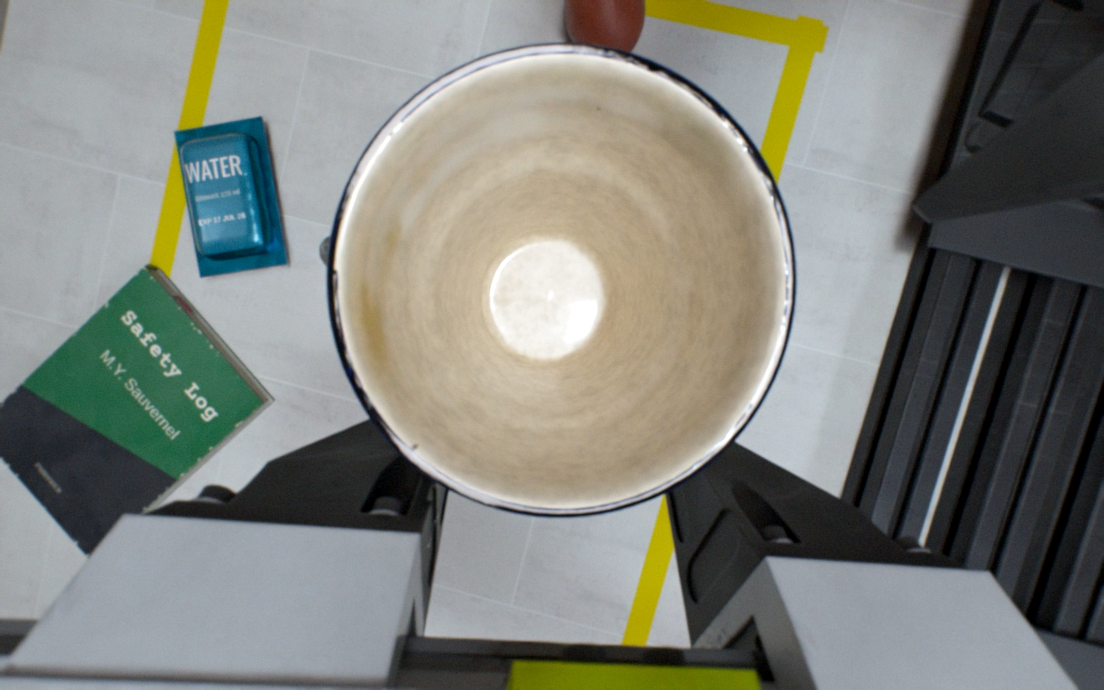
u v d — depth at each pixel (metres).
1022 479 0.346
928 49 0.367
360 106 0.390
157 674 0.054
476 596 0.407
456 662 0.074
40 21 0.398
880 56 0.369
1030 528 0.343
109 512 0.400
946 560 0.087
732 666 0.079
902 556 0.086
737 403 0.084
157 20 0.393
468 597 0.407
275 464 0.086
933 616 0.075
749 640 0.082
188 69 0.394
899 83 0.370
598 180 0.117
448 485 0.081
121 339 0.392
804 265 0.380
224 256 0.378
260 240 0.372
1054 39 0.311
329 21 0.387
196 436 0.393
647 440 0.097
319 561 0.067
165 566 0.063
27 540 0.423
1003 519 0.351
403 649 0.073
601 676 0.051
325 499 0.079
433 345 0.115
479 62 0.075
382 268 0.090
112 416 0.396
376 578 0.066
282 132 0.394
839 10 0.369
